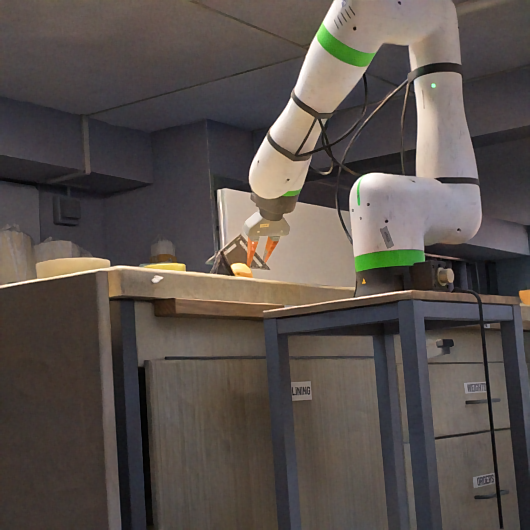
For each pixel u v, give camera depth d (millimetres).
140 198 7172
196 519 2118
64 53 5522
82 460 1956
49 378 2014
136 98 6384
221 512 2184
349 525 2565
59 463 1986
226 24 5270
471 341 3283
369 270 2146
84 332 1972
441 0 2332
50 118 6429
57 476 1987
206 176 6882
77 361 1978
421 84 2328
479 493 3191
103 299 1973
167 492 2061
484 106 6414
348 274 5450
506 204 10876
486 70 6320
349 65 2275
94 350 1957
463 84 6497
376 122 6806
